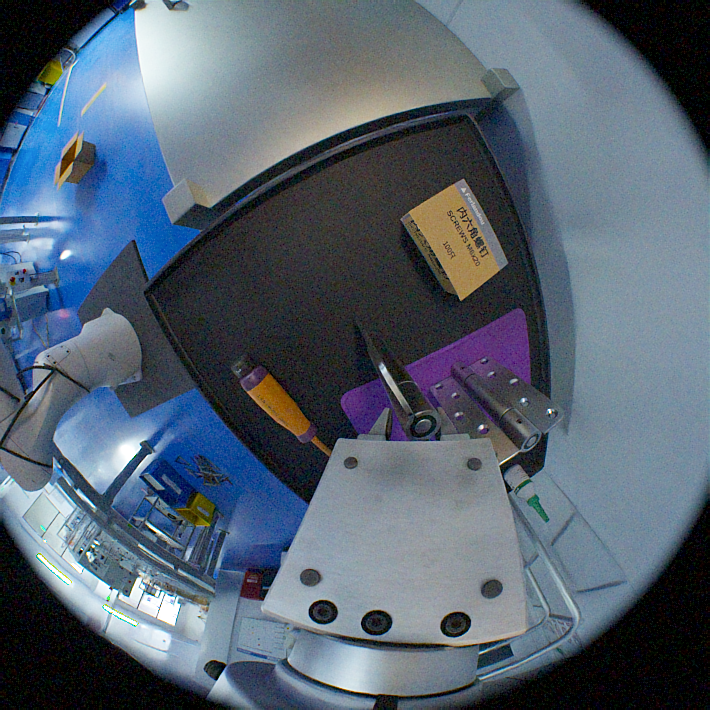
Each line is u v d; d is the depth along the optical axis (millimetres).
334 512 65
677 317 69
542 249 282
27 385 1183
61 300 988
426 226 176
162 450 1427
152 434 1376
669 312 81
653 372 114
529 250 216
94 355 240
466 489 64
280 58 139
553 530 435
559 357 336
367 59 146
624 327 162
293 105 164
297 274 225
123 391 385
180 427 1353
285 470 299
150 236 988
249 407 264
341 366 255
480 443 83
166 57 102
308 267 224
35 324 983
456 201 171
